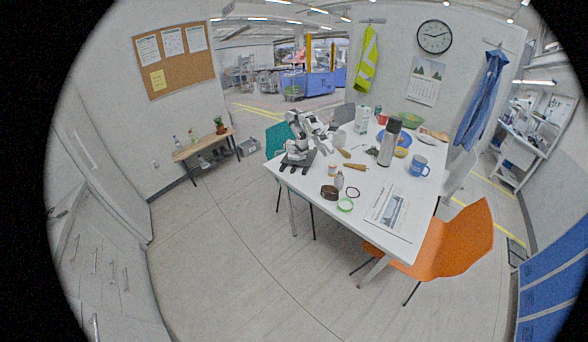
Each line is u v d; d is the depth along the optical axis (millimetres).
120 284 449
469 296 836
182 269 976
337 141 891
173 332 608
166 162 1476
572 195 525
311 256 1181
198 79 1324
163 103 1157
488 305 735
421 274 637
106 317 218
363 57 1279
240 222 1376
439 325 734
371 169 790
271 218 1428
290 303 917
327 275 1074
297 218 1439
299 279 1045
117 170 879
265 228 1347
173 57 972
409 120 1150
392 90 1408
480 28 549
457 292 884
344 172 765
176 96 1237
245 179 1812
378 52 1252
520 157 1455
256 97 5110
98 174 561
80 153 378
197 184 1731
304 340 743
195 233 1242
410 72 1183
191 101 1407
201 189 1669
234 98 5346
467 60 784
